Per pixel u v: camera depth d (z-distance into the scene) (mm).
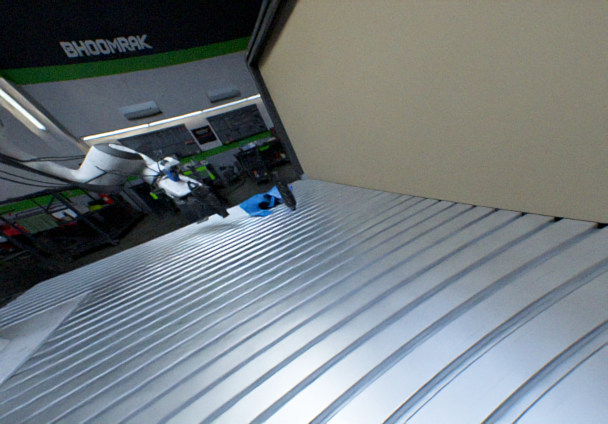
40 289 976
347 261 478
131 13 5614
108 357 462
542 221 417
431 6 411
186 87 6257
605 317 269
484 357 260
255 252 654
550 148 375
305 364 308
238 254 679
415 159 584
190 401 329
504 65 370
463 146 471
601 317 270
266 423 270
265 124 7251
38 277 1828
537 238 385
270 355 337
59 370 480
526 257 358
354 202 759
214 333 415
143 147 6215
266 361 331
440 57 430
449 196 561
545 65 340
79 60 5484
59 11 5269
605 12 296
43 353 552
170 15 5850
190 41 6081
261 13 772
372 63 550
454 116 456
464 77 414
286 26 759
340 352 308
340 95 698
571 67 326
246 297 476
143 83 5926
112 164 708
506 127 402
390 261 433
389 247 474
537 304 300
